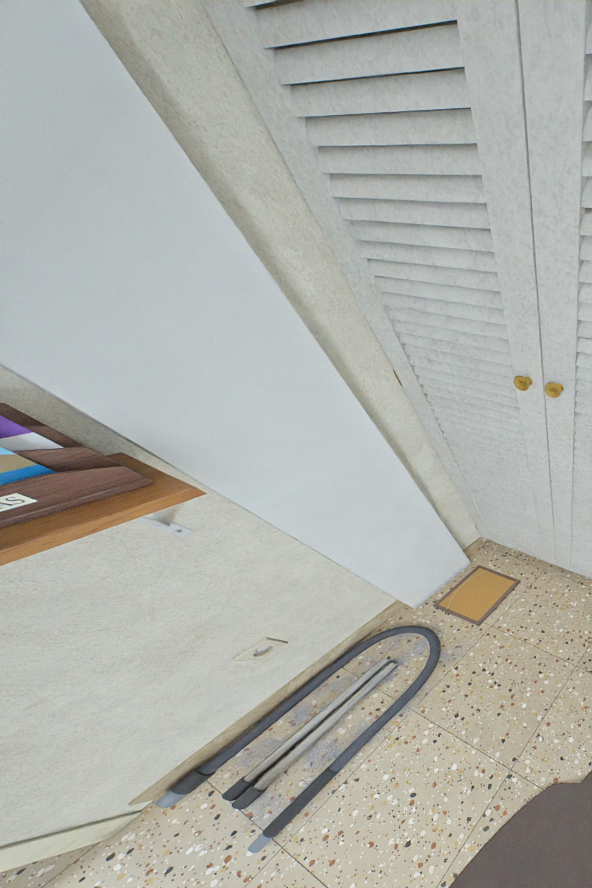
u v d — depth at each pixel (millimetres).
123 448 447
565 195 341
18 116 274
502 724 928
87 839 666
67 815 622
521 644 1122
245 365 472
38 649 477
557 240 377
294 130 398
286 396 533
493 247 416
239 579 666
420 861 712
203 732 777
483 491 1041
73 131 295
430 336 587
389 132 363
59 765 570
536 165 330
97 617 513
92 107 296
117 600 523
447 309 525
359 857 710
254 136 407
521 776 839
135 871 673
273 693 897
